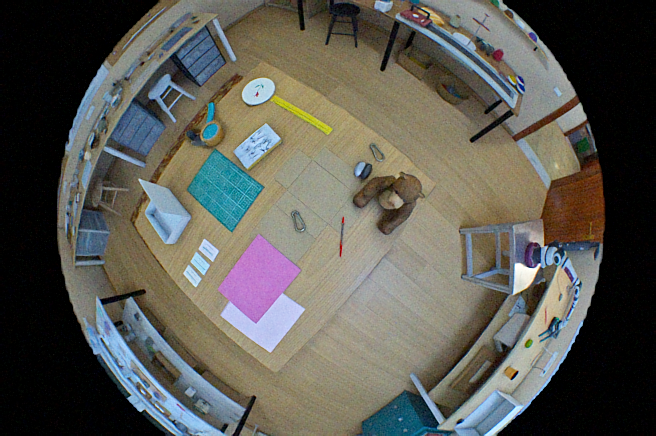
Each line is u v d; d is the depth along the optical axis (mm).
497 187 1780
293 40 1891
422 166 1783
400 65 1861
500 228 1179
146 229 847
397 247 1728
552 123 1895
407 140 1801
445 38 1046
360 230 857
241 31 1916
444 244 1733
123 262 1680
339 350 1655
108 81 858
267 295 829
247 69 1855
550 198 1674
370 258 849
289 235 851
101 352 645
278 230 852
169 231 846
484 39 1099
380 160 872
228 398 1332
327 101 900
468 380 1185
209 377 1521
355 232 856
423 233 1739
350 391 1616
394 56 1883
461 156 1798
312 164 873
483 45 1052
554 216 1488
